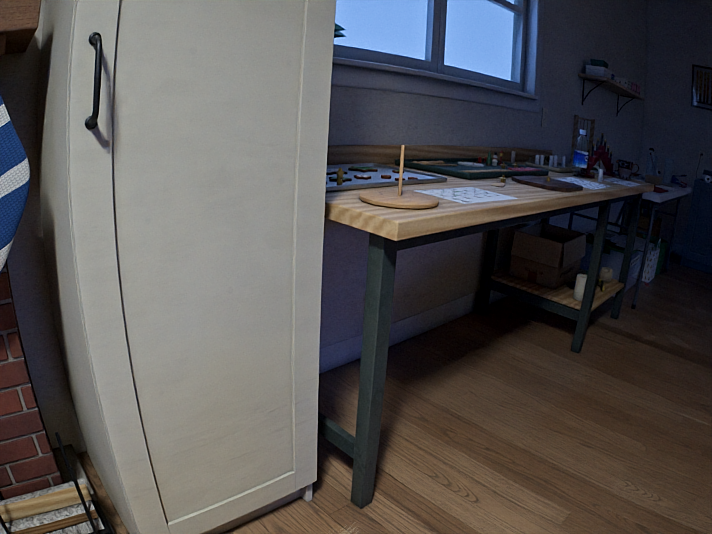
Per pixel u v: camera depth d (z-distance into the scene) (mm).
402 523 1175
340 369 1957
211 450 951
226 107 784
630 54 3606
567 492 1267
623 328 2440
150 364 810
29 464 890
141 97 676
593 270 2036
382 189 1182
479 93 2148
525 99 2449
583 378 1930
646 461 1365
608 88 3199
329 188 1168
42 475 919
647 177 2956
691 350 2165
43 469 920
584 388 1851
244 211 868
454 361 2065
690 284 3263
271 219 914
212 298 869
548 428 1594
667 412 1638
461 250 2377
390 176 1416
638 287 2675
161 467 872
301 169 919
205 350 885
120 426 781
